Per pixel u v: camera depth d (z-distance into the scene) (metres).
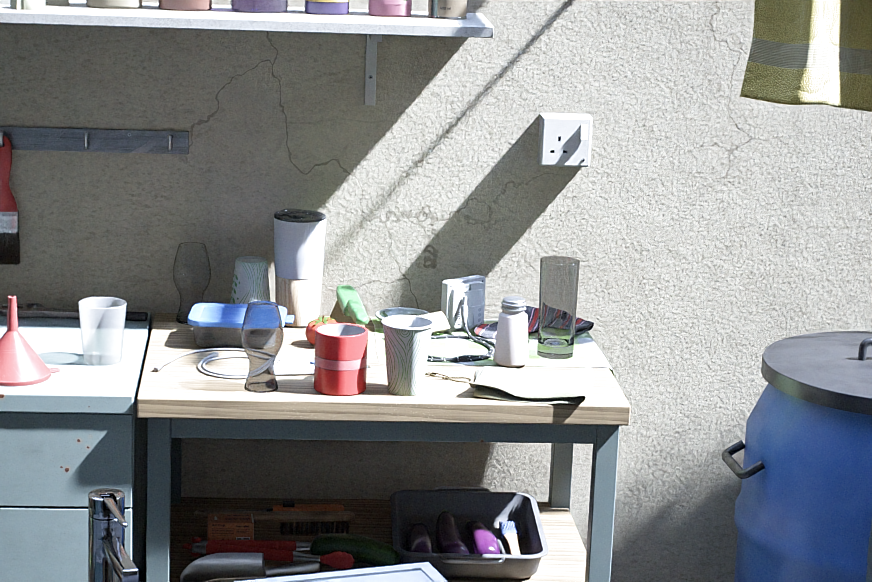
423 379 3.239
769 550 3.450
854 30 3.490
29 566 3.228
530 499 3.645
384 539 3.568
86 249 3.640
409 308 3.660
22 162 3.597
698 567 3.866
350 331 3.264
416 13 3.551
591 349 3.528
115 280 3.657
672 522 3.841
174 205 3.634
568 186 3.679
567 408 3.217
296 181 3.640
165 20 3.360
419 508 3.664
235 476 3.757
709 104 3.664
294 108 3.610
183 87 3.588
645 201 3.696
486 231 3.687
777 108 3.675
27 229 3.624
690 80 3.652
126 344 3.451
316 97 3.609
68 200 3.618
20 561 3.225
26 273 3.642
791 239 3.732
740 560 3.567
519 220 3.687
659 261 3.723
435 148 3.645
